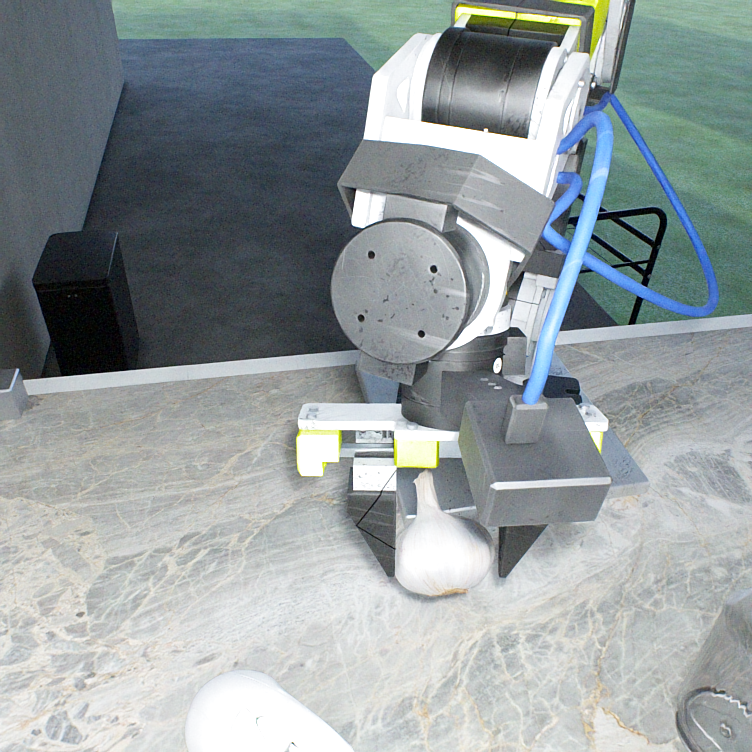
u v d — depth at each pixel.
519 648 0.458
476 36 0.291
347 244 0.255
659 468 0.607
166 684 0.429
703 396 0.696
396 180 0.263
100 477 0.572
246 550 0.517
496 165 0.255
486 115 0.286
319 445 0.341
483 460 0.221
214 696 0.391
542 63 0.276
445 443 0.348
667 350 0.763
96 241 1.751
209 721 0.379
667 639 0.468
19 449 0.596
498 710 0.423
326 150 3.500
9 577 0.489
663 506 0.569
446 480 0.564
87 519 0.535
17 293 1.718
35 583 0.485
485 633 0.467
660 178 0.418
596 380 0.712
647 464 0.610
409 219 0.245
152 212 2.791
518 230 0.254
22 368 1.693
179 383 0.681
